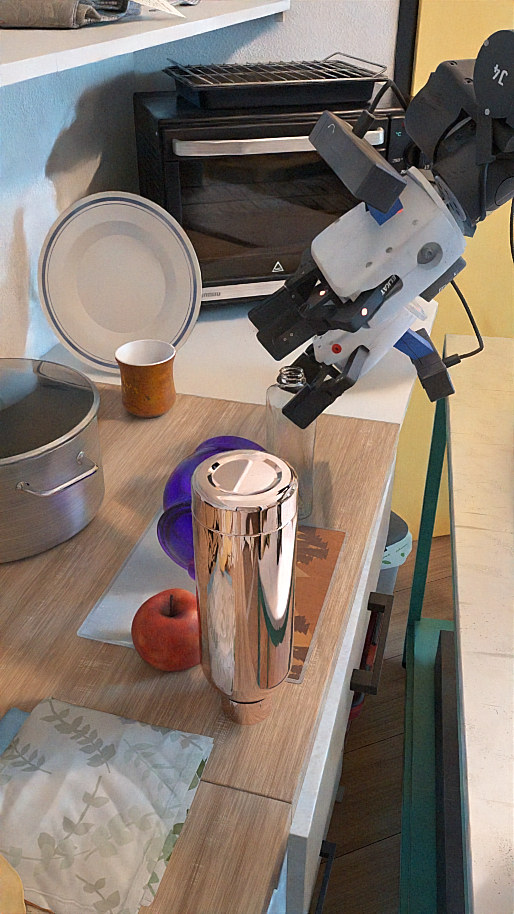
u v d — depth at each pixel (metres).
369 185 0.552
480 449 1.092
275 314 0.686
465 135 0.627
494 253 1.807
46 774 0.630
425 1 1.496
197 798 0.622
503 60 0.554
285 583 0.592
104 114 1.372
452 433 1.128
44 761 0.640
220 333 1.363
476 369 1.297
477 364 1.312
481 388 1.242
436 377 0.800
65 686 0.716
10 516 0.821
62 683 0.719
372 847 1.464
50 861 0.570
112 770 0.633
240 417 1.121
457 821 1.231
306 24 1.487
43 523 0.846
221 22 1.145
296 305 0.685
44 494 0.790
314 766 0.695
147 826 0.594
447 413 1.201
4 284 1.162
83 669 0.733
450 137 0.633
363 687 0.856
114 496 0.962
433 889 1.245
